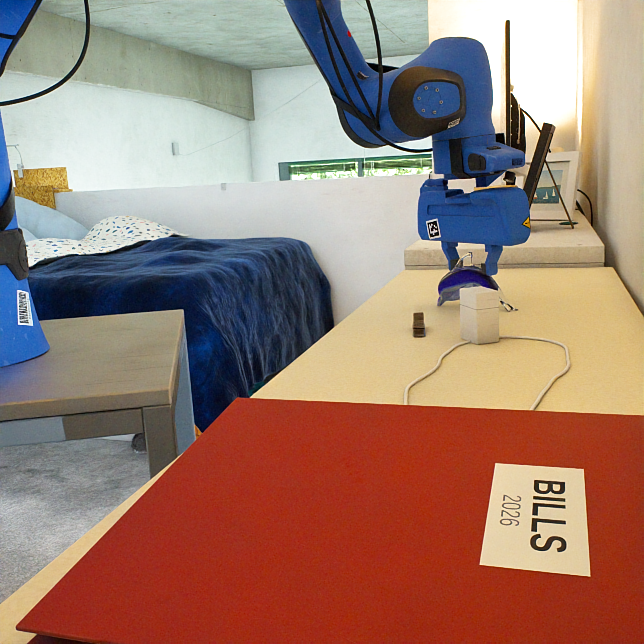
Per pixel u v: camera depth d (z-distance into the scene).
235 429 0.521
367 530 0.390
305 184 3.707
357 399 0.693
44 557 1.906
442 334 0.932
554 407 0.641
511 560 0.355
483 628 0.314
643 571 0.340
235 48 6.605
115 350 0.829
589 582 0.336
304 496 0.428
